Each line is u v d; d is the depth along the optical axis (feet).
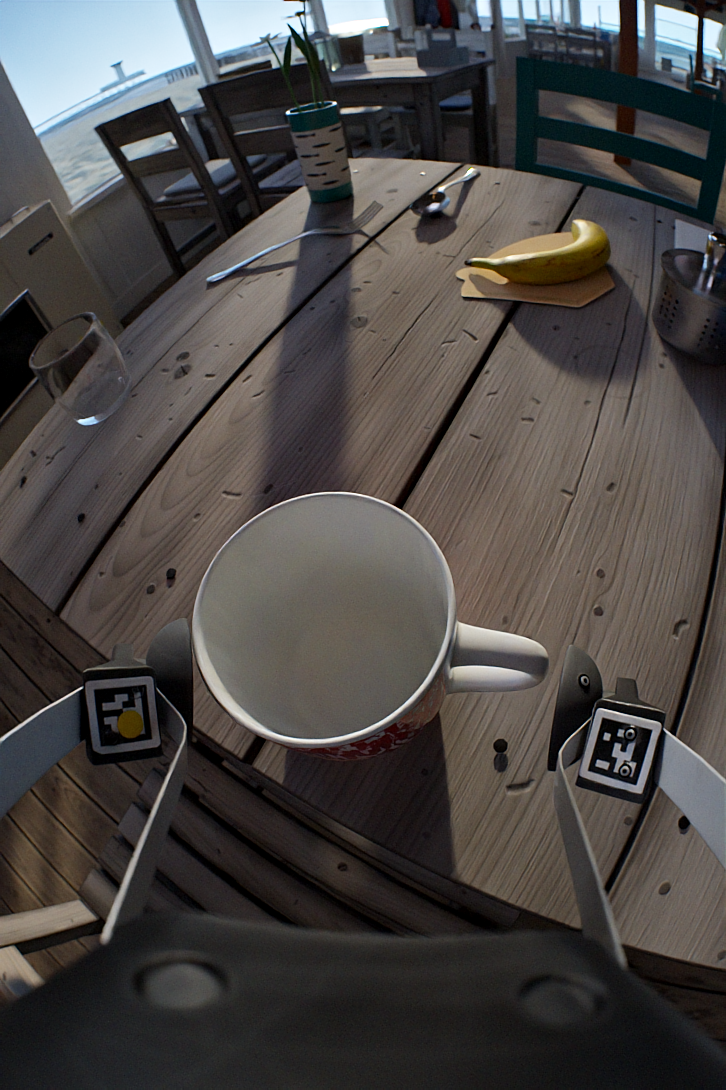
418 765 0.679
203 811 1.598
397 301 1.174
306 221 1.521
